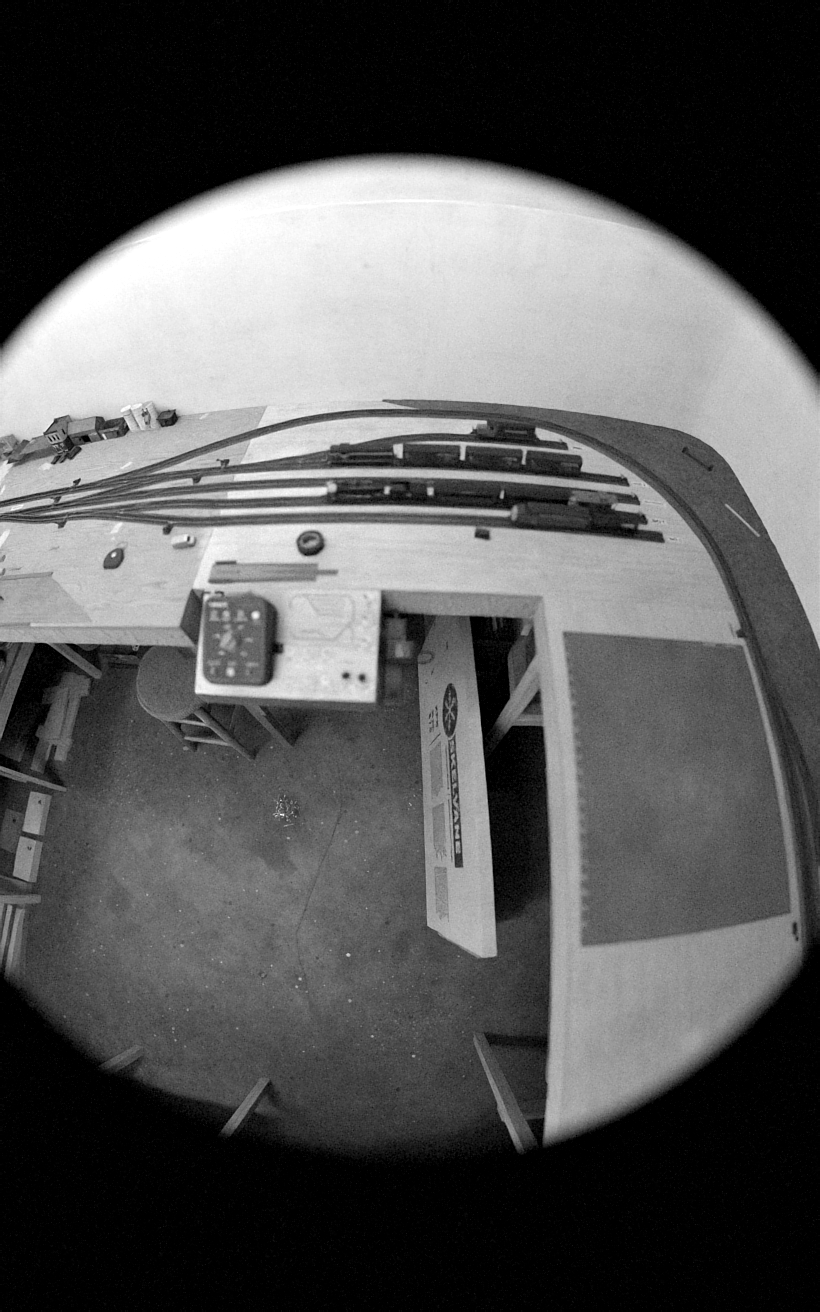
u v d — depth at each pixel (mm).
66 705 1821
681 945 537
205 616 797
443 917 1258
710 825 622
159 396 1132
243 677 800
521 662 1331
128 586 880
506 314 912
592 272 771
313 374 1105
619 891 586
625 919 565
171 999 1287
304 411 1171
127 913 1438
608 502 900
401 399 1181
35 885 1455
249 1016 1278
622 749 693
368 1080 1170
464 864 1119
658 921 558
